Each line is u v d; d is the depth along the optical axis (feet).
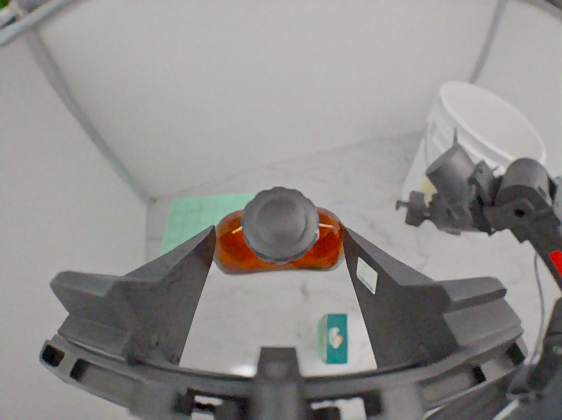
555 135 1.293
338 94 2.033
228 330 1.637
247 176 2.505
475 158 1.155
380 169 2.440
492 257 1.729
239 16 1.236
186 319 0.291
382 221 2.083
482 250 1.788
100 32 0.951
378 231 2.029
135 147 1.813
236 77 1.631
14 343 0.447
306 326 1.627
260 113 1.988
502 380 0.984
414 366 0.175
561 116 1.153
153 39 1.163
